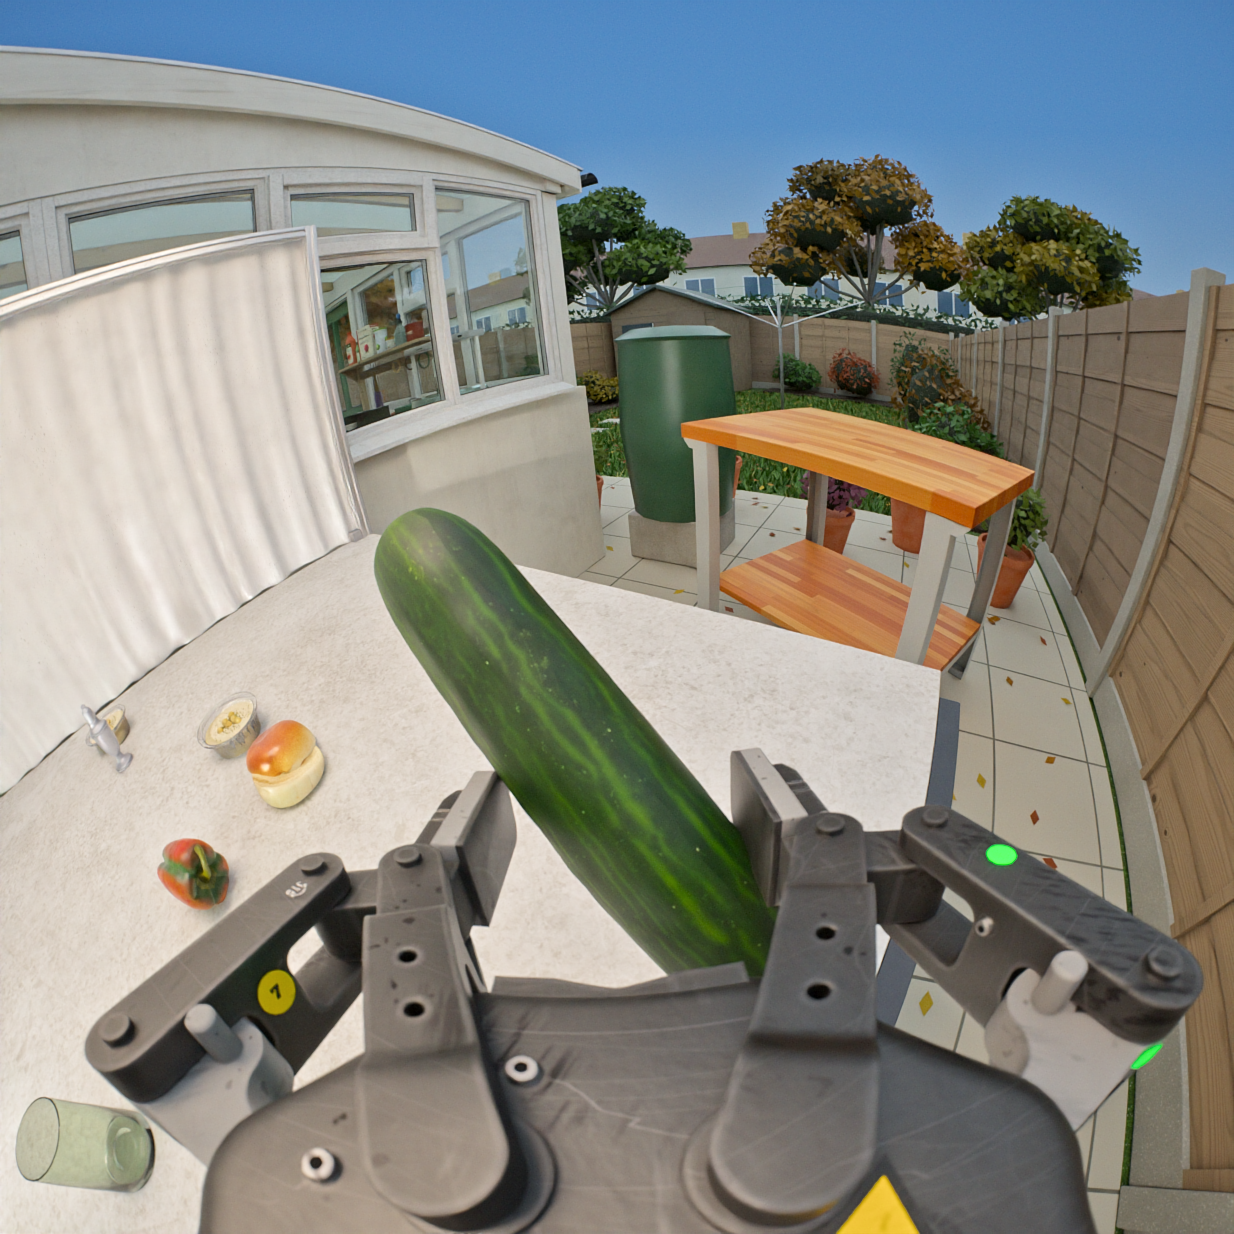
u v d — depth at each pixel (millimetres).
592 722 97
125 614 610
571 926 318
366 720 537
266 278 659
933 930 57
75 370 366
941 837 59
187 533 720
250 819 394
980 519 805
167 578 690
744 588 1719
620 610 699
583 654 108
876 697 494
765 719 491
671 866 87
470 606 101
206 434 699
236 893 310
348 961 60
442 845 77
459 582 102
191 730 520
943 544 870
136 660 649
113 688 595
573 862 97
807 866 61
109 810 361
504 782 106
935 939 55
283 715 549
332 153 712
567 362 2028
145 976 195
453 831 82
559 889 348
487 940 306
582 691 100
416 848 71
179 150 357
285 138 566
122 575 590
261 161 560
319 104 546
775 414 1605
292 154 618
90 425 440
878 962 252
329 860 67
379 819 410
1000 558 1233
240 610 862
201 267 504
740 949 82
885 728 453
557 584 783
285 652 688
